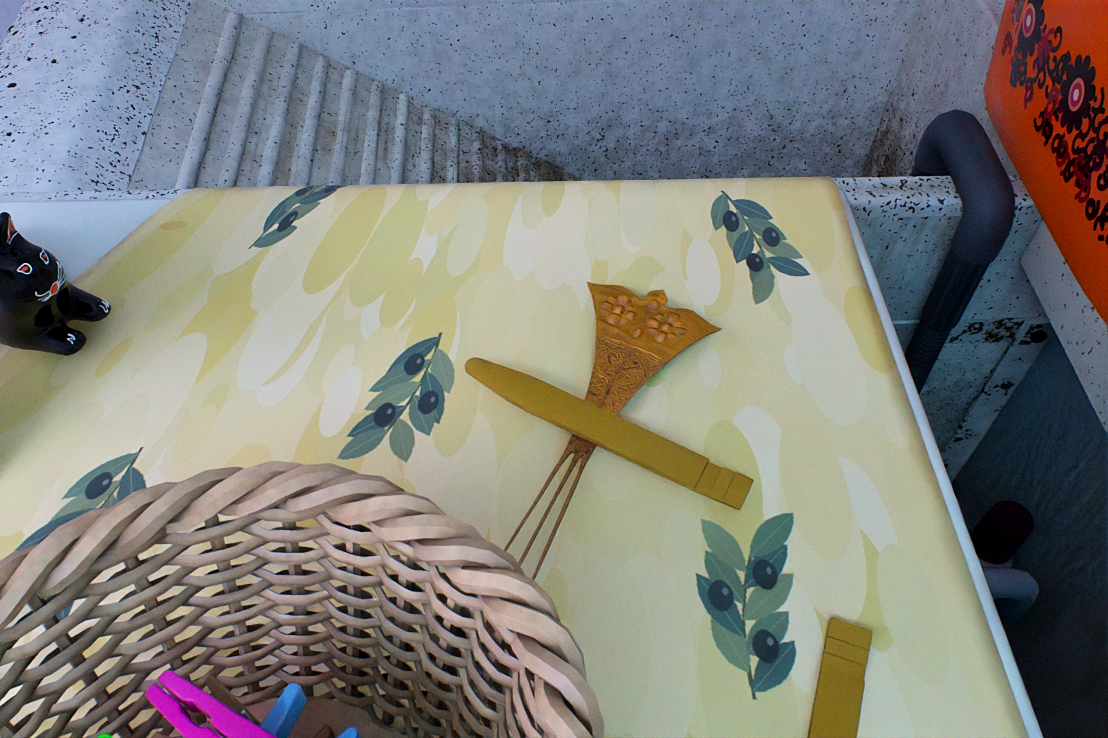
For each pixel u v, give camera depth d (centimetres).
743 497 35.9
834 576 34.9
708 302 43.4
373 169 76.6
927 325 64.1
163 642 28.1
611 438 37.2
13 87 64.2
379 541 26.6
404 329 42.0
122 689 28.2
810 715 31.7
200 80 71.4
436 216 46.3
